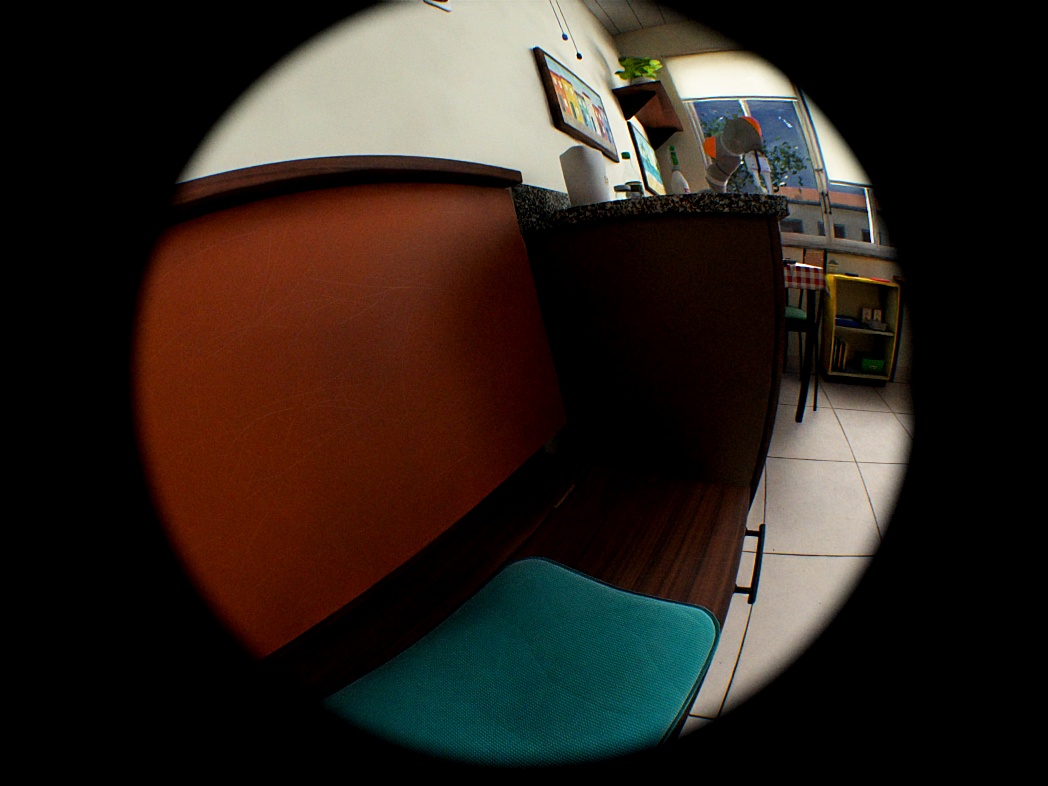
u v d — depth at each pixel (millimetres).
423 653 196
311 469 221
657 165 1550
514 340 445
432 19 267
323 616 193
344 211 247
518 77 488
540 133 573
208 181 107
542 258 547
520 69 489
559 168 642
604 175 486
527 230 528
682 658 150
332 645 211
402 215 303
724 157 1037
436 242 341
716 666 338
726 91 1060
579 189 495
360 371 268
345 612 265
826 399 1134
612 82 1054
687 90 1229
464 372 371
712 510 361
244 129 143
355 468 257
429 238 333
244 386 175
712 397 448
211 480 139
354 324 264
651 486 452
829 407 1060
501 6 384
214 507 136
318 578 203
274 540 177
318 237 228
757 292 348
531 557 341
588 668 168
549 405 509
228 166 147
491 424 405
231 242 156
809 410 1118
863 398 970
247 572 144
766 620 384
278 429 199
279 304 202
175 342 120
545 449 657
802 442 939
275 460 193
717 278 382
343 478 246
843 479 636
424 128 344
